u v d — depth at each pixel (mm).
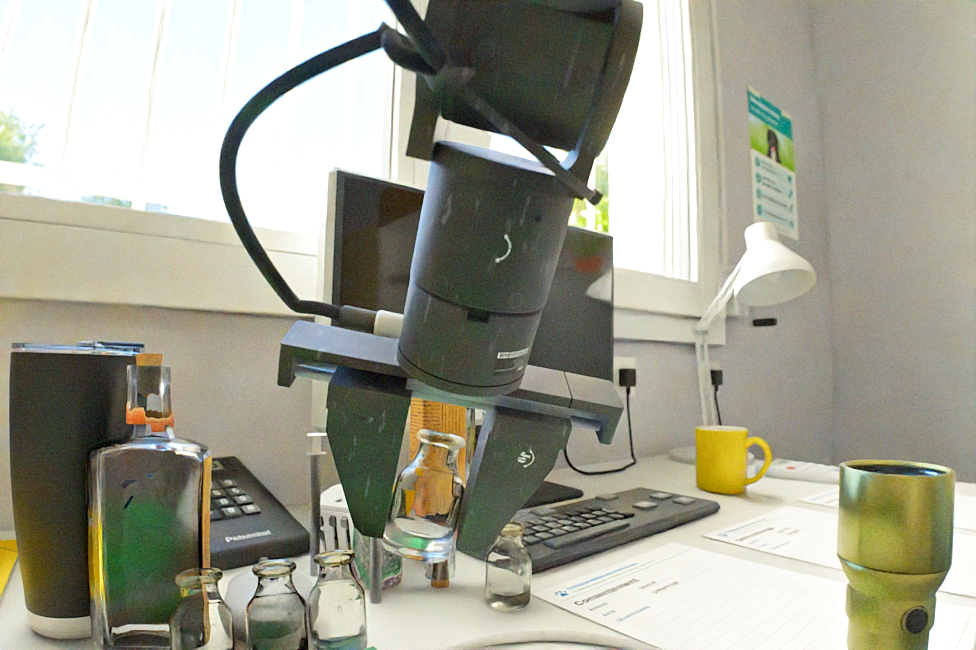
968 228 1560
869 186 1802
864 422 1786
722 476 811
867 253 1803
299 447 742
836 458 1851
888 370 1735
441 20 169
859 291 1820
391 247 684
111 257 584
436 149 203
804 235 1776
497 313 210
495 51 168
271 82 172
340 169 655
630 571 494
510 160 204
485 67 175
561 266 868
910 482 173
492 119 178
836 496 779
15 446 315
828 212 1912
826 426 1833
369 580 442
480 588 455
